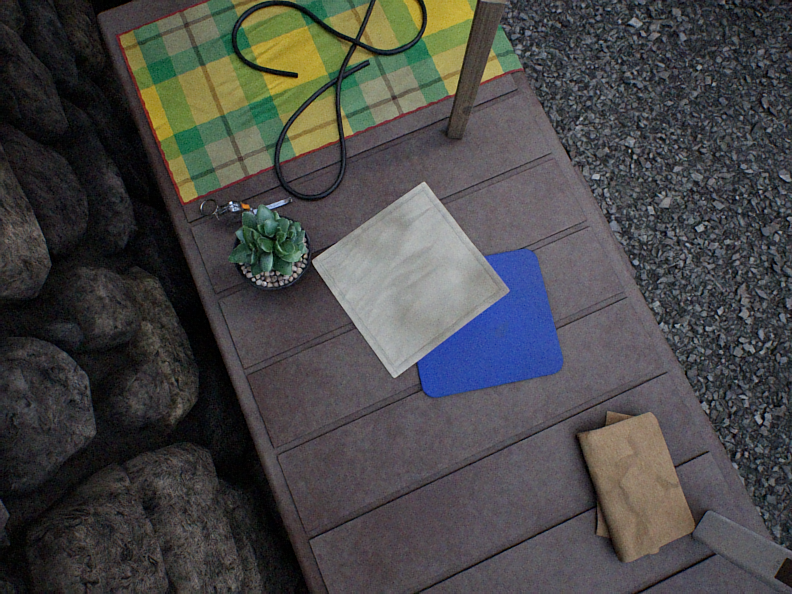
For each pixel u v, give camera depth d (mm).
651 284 1044
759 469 970
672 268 1044
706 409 993
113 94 790
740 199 1080
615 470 431
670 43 1144
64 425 345
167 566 400
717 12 1156
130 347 514
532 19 1156
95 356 458
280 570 600
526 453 454
